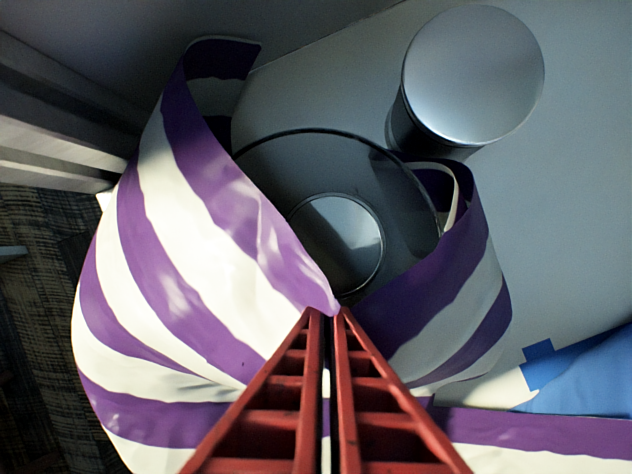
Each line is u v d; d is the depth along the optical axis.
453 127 0.187
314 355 0.103
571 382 0.279
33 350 1.178
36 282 1.174
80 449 1.175
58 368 1.175
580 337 0.294
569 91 0.292
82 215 1.164
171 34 0.227
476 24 0.186
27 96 0.175
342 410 0.081
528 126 0.294
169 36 0.228
